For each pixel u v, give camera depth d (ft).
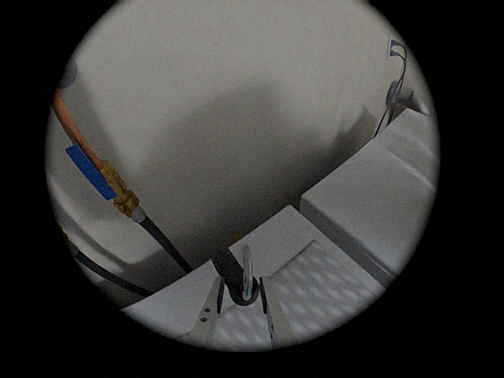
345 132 2.451
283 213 1.199
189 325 0.742
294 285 0.837
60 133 0.730
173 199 1.320
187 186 1.337
